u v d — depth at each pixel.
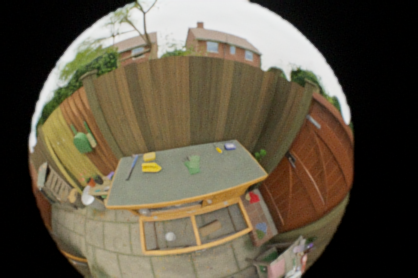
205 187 0.711
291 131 0.751
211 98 0.867
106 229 1.128
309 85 0.359
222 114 1.007
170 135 1.056
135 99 0.715
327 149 0.372
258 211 1.287
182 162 0.917
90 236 0.912
